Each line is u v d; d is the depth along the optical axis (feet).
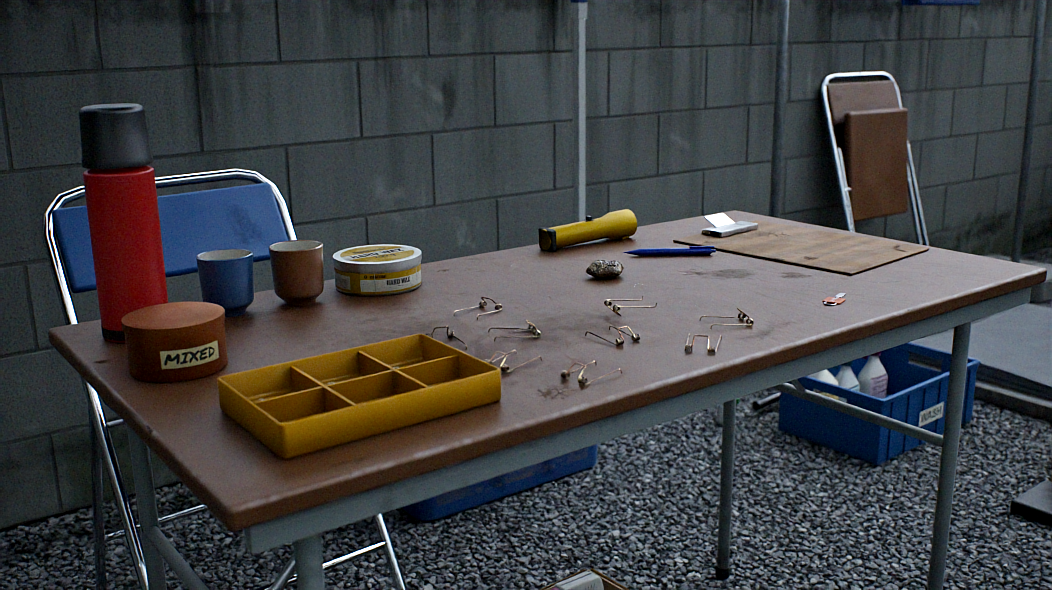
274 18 7.686
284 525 2.646
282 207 6.297
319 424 2.811
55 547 6.997
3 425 7.094
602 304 4.243
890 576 6.524
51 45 6.794
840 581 6.445
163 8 7.175
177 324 3.374
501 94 9.028
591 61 9.551
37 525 7.336
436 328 3.946
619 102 9.854
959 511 7.361
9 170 6.807
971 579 6.465
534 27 9.093
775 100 9.827
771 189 10.052
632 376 3.389
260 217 6.169
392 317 4.100
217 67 7.505
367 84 8.239
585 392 3.251
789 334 3.809
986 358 9.674
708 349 3.603
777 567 6.623
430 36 8.492
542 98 9.301
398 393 3.204
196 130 7.494
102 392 3.399
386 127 8.420
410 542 7.033
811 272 4.721
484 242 9.239
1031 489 7.407
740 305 4.200
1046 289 12.551
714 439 8.666
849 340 3.903
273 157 7.891
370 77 8.243
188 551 6.961
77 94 6.955
